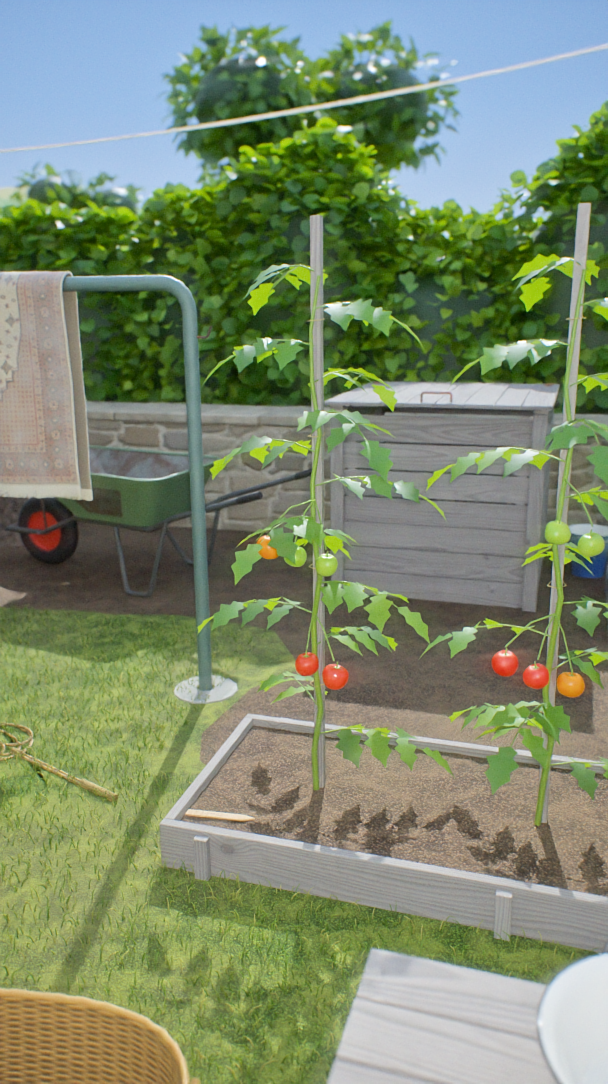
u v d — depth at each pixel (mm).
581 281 1869
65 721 2986
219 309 5719
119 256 6032
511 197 5402
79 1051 1492
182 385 6041
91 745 2824
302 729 2687
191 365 2884
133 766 2694
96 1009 1470
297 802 2321
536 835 2170
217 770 2473
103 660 3479
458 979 1235
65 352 2989
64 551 4667
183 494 4319
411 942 1955
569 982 1110
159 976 1844
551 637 2081
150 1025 1424
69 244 6083
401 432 3963
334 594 2157
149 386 6019
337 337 5571
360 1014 1176
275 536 2025
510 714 2044
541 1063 1102
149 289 2870
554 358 5128
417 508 4031
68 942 1970
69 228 6025
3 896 2123
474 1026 1156
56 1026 1495
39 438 3096
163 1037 1403
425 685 3229
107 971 1884
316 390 2113
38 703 3122
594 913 1904
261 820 2239
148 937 1980
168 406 5617
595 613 1981
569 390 1944
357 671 3355
